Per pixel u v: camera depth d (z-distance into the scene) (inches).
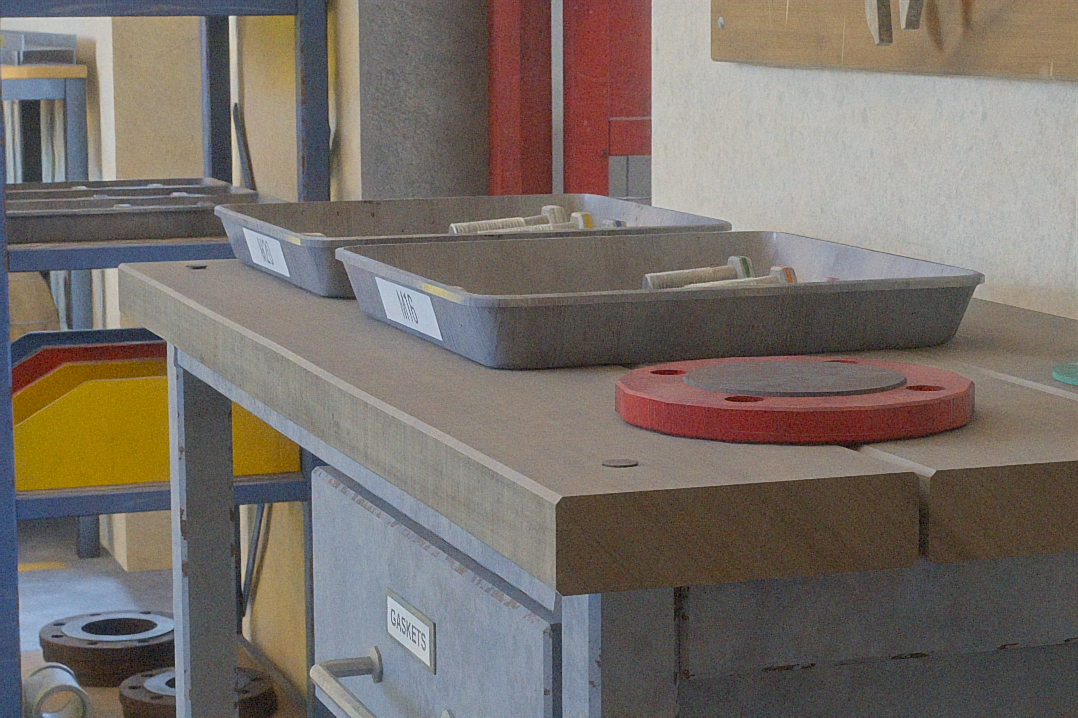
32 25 221.19
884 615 43.55
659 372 48.62
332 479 57.08
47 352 137.33
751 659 42.85
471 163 124.74
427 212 77.96
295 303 65.49
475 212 78.43
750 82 79.54
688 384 46.72
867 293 55.13
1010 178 64.75
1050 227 63.04
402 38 122.84
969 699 45.92
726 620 42.61
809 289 54.49
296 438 60.38
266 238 70.05
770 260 66.12
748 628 42.76
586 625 42.07
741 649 42.76
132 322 188.09
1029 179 63.87
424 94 123.54
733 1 78.58
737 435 44.37
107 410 125.69
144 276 72.36
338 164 126.85
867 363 49.31
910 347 56.17
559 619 43.24
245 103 145.50
